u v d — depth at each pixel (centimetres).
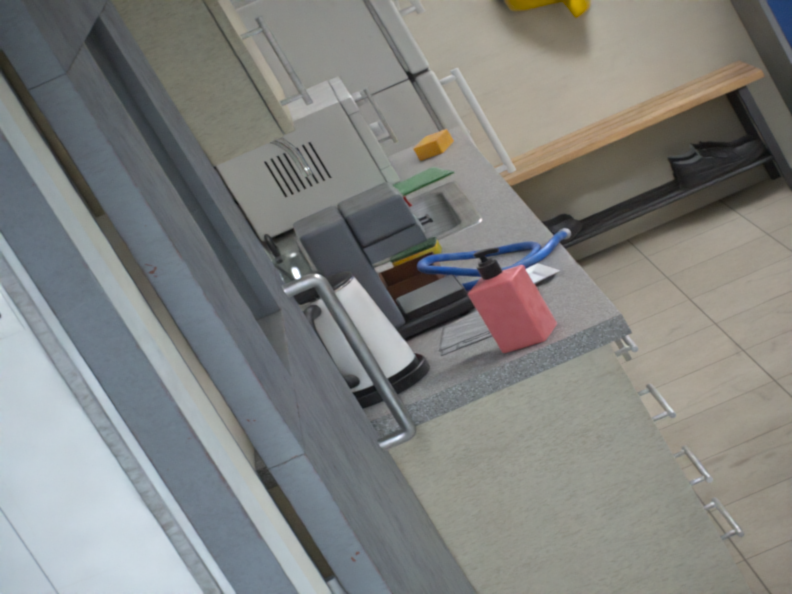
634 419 354.1
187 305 226.8
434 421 351.5
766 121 737.5
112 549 209.2
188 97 337.3
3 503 207.2
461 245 441.4
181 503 208.9
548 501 356.5
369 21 570.4
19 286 201.7
